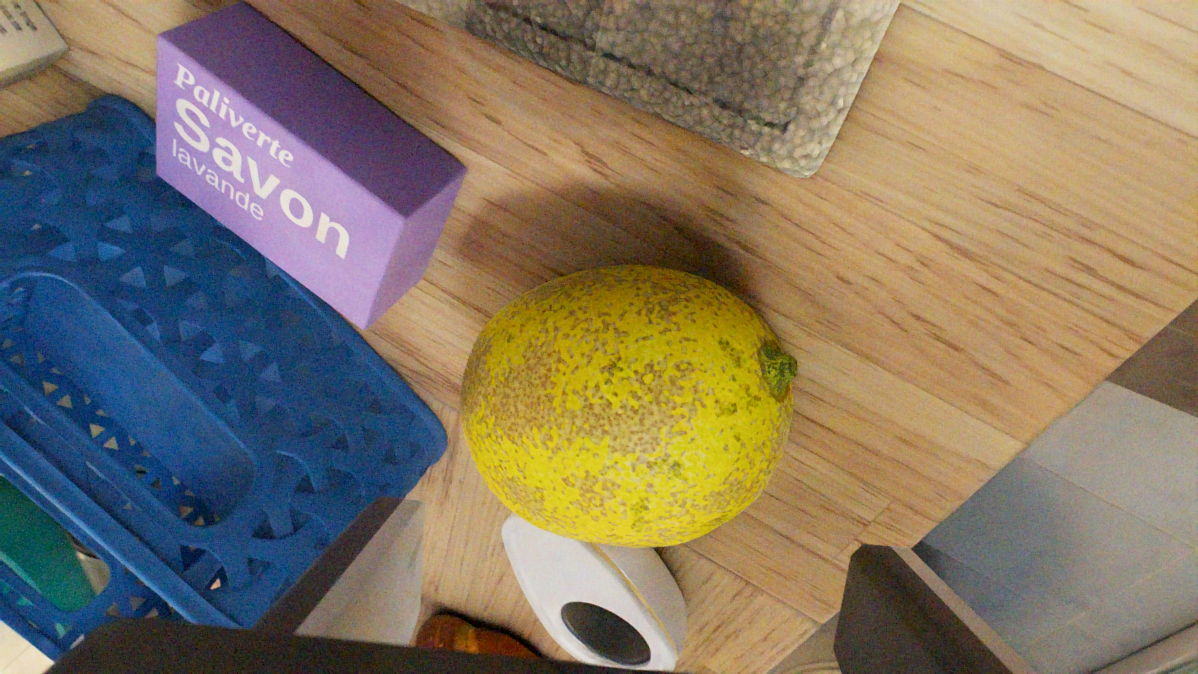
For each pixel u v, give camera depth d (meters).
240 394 0.271
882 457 0.230
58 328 0.427
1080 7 0.144
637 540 0.191
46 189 0.256
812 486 0.250
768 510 0.266
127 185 0.273
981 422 0.207
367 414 0.302
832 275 0.201
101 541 0.228
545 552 0.288
